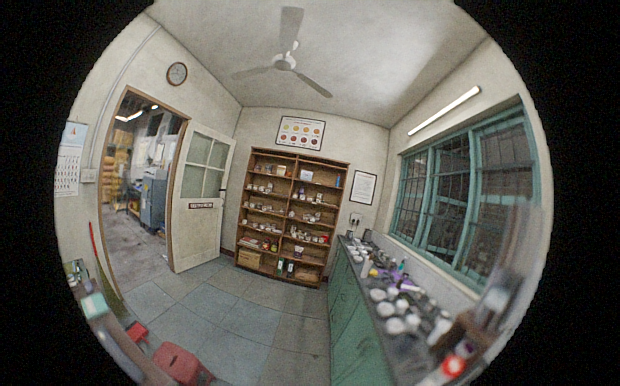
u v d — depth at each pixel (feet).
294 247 7.866
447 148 3.959
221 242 8.323
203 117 5.212
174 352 1.019
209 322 3.303
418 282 2.962
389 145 7.071
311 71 4.300
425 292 2.275
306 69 4.224
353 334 2.439
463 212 4.878
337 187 6.667
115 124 6.164
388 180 6.752
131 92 1.534
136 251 4.494
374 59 2.946
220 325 3.377
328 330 4.235
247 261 7.315
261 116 7.763
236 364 2.110
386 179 7.015
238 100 7.072
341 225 7.616
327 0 1.189
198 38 2.107
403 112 5.164
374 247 6.250
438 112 2.972
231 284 5.821
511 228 0.489
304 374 2.229
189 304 3.648
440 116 2.880
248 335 3.372
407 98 4.156
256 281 6.644
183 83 3.333
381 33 1.852
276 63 2.942
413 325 1.407
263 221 7.963
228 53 3.276
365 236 6.690
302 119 7.539
